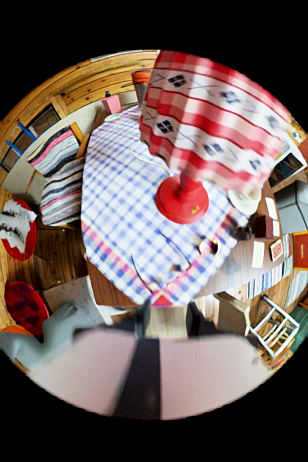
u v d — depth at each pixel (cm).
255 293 87.4
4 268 63.6
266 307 81.2
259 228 27.4
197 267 30.6
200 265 30.6
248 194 28.7
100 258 33.9
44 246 122.7
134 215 33.9
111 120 37.8
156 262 32.0
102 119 42.1
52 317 30.3
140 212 33.7
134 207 34.1
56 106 28.9
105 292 32.9
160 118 5.7
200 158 6.8
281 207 55.8
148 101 5.1
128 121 39.0
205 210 30.5
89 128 61.2
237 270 28.9
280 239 26.9
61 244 118.6
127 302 31.9
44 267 120.3
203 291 29.8
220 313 34.7
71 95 29.2
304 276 64.4
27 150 46.8
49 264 119.3
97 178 36.7
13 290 57.5
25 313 62.8
